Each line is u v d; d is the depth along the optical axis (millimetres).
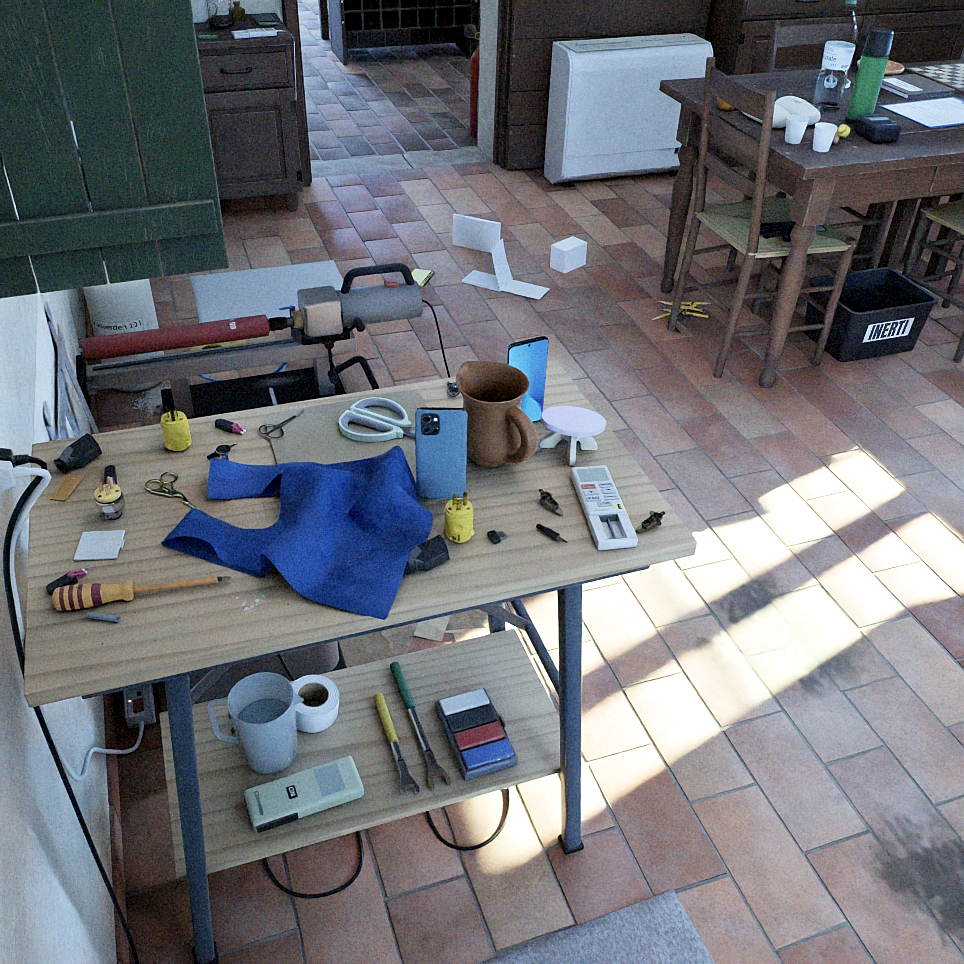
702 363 3238
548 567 1257
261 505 1339
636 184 4513
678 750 1995
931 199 3717
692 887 1761
